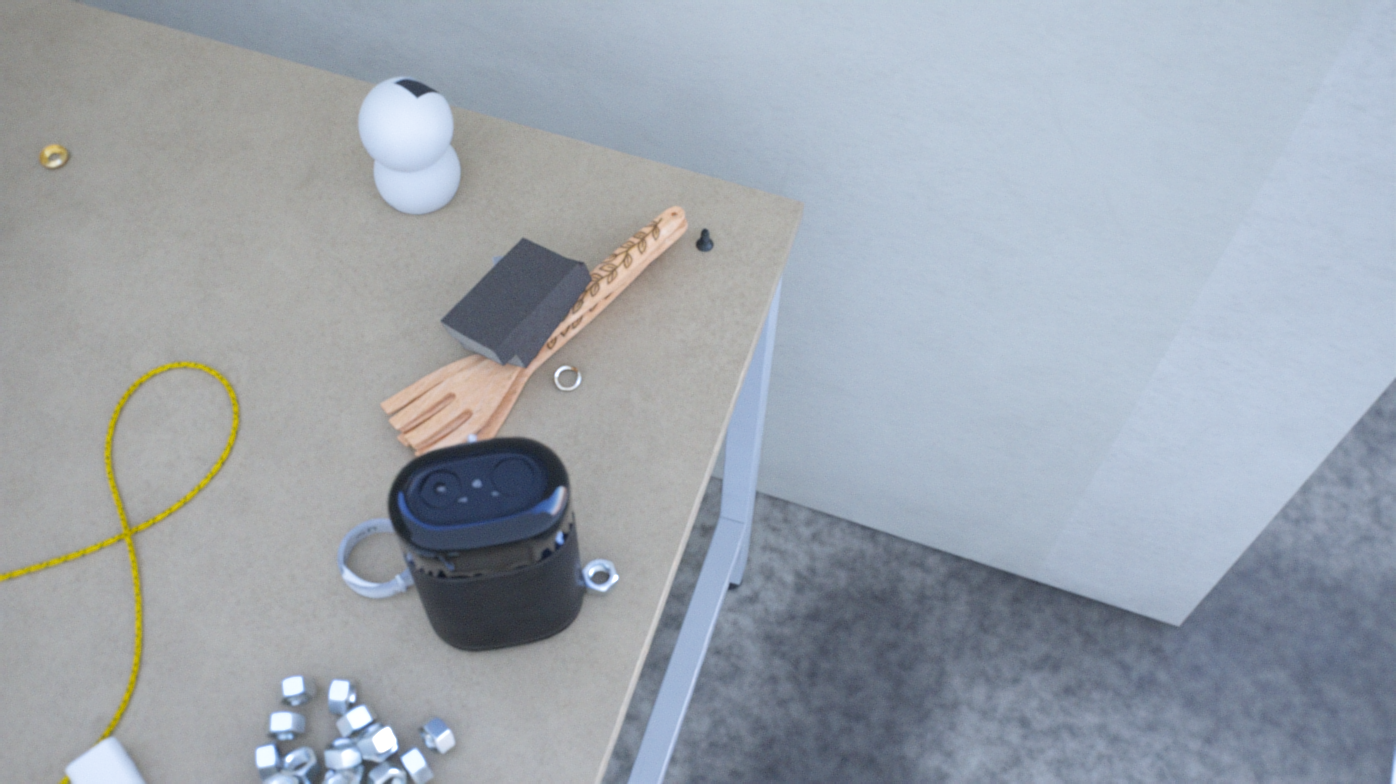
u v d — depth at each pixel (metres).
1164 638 1.936
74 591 1.079
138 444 1.141
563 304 1.135
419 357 1.183
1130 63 1.151
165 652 1.057
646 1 1.280
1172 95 1.164
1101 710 1.886
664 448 1.145
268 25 1.500
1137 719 1.881
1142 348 1.456
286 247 1.235
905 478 1.851
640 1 1.282
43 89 1.317
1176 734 1.872
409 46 1.449
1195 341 1.418
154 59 1.336
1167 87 1.159
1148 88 1.167
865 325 1.590
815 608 1.950
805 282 1.560
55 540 1.099
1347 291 1.286
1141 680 1.907
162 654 1.056
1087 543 1.832
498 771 1.018
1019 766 1.849
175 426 1.149
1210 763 1.854
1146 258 1.340
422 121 1.168
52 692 1.041
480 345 1.111
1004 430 1.674
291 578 1.087
